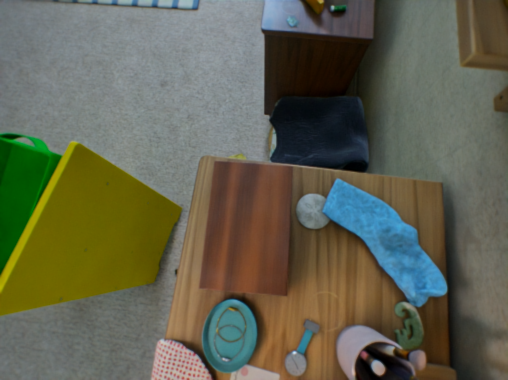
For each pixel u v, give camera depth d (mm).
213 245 388
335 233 463
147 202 952
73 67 1530
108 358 1161
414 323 421
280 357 418
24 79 1516
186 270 452
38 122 1448
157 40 1565
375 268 448
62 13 1627
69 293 688
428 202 473
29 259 540
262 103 1452
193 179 1353
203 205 479
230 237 390
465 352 416
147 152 1394
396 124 761
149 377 1141
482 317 393
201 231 468
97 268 774
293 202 478
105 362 1158
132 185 827
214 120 1432
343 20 817
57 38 1582
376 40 1026
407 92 717
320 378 410
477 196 430
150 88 1487
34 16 1625
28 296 564
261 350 421
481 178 426
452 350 444
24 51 1563
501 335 359
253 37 1558
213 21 1592
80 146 584
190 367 405
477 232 421
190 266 454
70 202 602
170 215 1193
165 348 414
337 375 410
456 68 523
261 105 1449
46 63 1540
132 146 1404
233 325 426
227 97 1465
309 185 485
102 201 710
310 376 411
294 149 885
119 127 1432
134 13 1617
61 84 1504
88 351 1169
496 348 364
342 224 455
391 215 460
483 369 381
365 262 450
